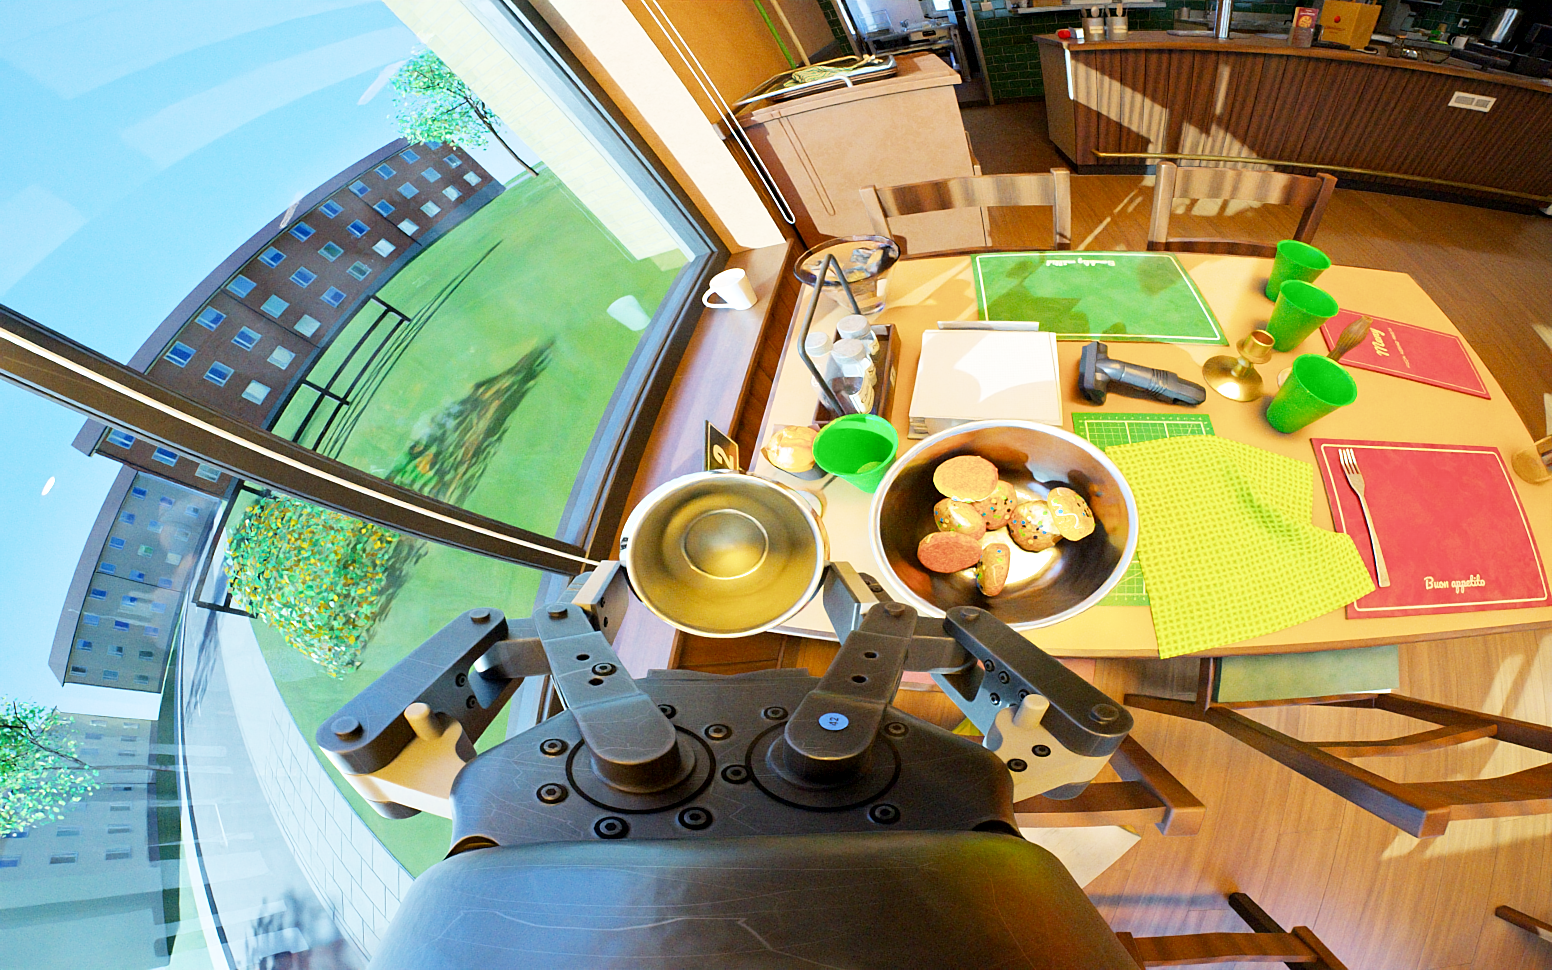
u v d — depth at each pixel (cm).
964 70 324.0
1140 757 27.1
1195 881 42.2
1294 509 30.5
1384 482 25.4
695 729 6.1
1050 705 6.4
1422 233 71.8
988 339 50.3
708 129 75.6
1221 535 33.4
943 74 58.9
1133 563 36.7
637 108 69.2
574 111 65.4
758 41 95.1
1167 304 47.3
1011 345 48.7
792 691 7.3
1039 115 228.1
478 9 37.0
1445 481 20.7
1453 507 19.3
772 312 99.9
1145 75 97.7
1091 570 34.7
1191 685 72.0
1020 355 47.6
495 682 8.6
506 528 59.9
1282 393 31.4
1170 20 121.8
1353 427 29.7
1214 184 45.7
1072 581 36.2
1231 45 62.9
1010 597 39.7
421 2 72.0
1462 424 20.9
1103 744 5.2
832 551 50.1
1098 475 36.2
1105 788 23.7
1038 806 22.7
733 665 86.5
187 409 21.3
